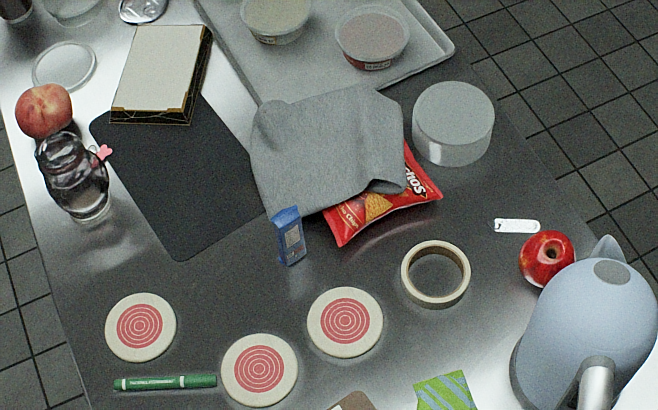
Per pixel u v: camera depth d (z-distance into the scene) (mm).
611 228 2132
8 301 2104
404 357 1058
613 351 817
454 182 1194
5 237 2209
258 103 1255
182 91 1269
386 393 1034
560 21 2526
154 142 1254
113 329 1087
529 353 930
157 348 1070
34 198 1216
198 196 1199
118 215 1192
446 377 1037
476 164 1208
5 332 2056
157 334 1080
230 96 1298
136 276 1138
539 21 2529
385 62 1284
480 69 2434
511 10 2558
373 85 1291
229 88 1307
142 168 1230
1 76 1353
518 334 1066
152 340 1076
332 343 1063
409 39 1338
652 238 2109
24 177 1238
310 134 1209
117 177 1228
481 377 1038
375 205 1126
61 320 1108
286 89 1295
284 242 1072
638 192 2185
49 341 2039
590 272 849
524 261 1069
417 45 1331
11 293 2116
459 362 1051
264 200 1170
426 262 1129
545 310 866
